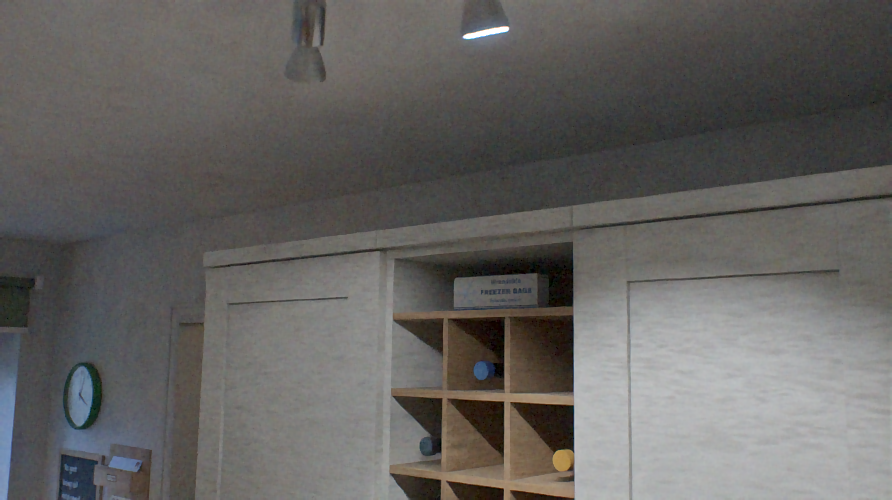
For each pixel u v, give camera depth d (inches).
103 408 135.34
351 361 65.26
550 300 70.93
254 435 72.64
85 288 144.04
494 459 63.20
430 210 92.88
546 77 58.83
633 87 60.73
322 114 68.55
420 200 94.06
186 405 122.68
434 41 52.42
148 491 123.54
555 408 60.07
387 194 97.66
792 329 43.95
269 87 61.84
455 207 90.50
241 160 85.09
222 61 56.50
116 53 55.26
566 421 61.02
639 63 55.82
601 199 78.63
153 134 75.49
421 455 65.23
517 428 56.44
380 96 63.62
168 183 97.01
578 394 51.62
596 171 79.34
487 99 64.00
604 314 51.06
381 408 63.41
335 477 65.39
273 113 68.45
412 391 61.76
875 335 41.04
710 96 62.56
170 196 104.96
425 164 85.76
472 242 59.60
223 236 118.61
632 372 49.71
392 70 57.82
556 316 55.55
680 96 62.65
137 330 131.13
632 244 50.34
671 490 47.30
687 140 73.57
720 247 46.72
